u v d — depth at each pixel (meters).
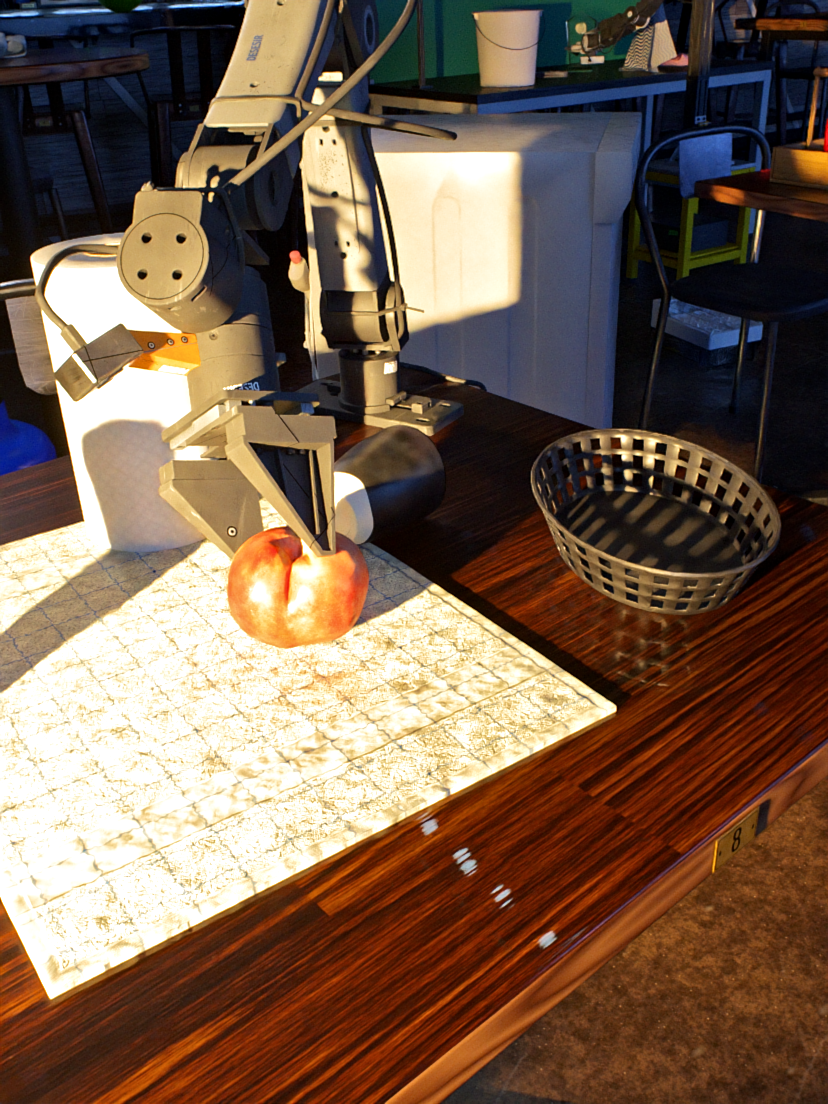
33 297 1.543
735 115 6.674
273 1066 0.461
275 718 0.671
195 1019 0.483
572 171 1.992
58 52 2.347
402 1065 0.459
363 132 0.932
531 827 0.584
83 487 0.868
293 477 0.695
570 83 4.210
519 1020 0.499
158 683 0.709
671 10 6.812
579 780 0.616
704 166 2.745
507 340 2.172
